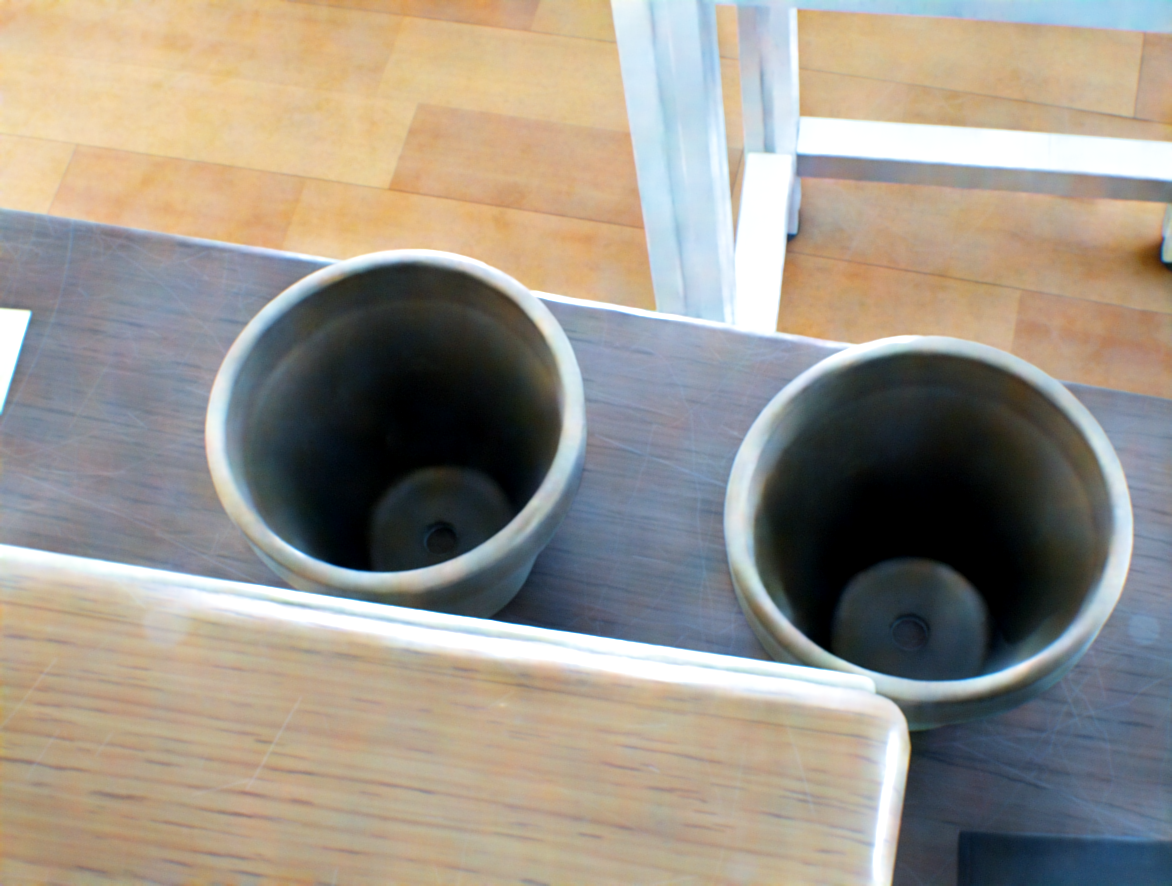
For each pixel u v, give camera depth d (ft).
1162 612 2.056
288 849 1.454
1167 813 1.960
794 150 5.076
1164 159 4.956
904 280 5.404
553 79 5.845
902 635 2.080
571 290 5.509
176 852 1.462
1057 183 5.026
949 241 5.444
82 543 2.239
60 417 2.319
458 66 5.908
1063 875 1.917
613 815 1.438
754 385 2.233
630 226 5.583
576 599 2.141
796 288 5.431
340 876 1.440
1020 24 5.750
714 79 3.093
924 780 2.006
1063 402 1.823
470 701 1.491
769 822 1.423
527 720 1.479
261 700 1.510
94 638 1.549
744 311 4.893
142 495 2.259
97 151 5.925
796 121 5.091
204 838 1.465
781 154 5.094
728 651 2.094
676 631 2.111
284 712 1.503
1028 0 2.689
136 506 2.253
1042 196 5.476
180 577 1.603
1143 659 2.036
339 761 1.481
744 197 5.043
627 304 5.468
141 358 2.342
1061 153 4.998
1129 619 2.057
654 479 2.194
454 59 5.921
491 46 5.928
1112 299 5.305
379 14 6.035
